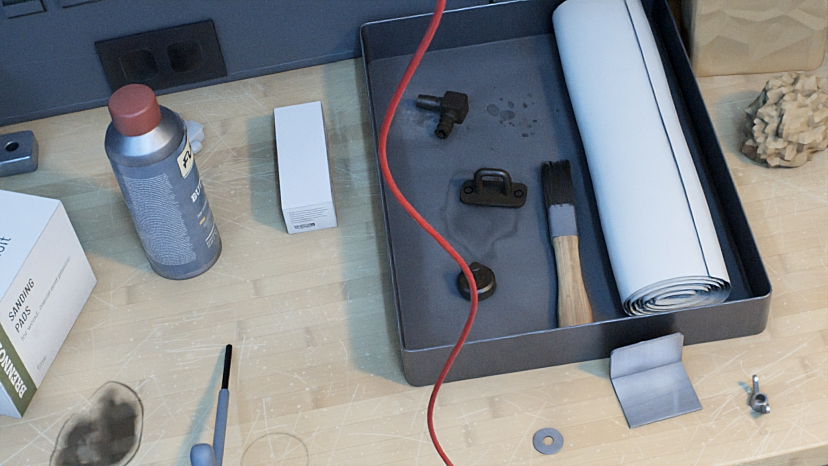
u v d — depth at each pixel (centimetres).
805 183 118.8
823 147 118.6
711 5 121.8
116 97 106.7
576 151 123.7
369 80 132.3
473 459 104.2
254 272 118.6
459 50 134.1
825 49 129.5
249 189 125.2
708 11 122.2
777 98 117.2
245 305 116.4
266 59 133.4
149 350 114.3
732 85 127.6
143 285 119.0
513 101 128.7
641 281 107.6
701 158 121.6
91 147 131.0
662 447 103.2
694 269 107.1
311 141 123.4
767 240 115.1
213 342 114.1
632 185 113.2
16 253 108.0
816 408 103.9
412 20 131.1
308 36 132.0
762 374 106.5
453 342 111.2
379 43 132.9
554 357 107.8
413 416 107.3
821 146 118.6
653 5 132.8
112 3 125.0
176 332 115.2
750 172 120.3
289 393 110.0
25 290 108.3
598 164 116.9
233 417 109.0
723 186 116.3
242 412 109.2
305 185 119.9
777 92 117.0
